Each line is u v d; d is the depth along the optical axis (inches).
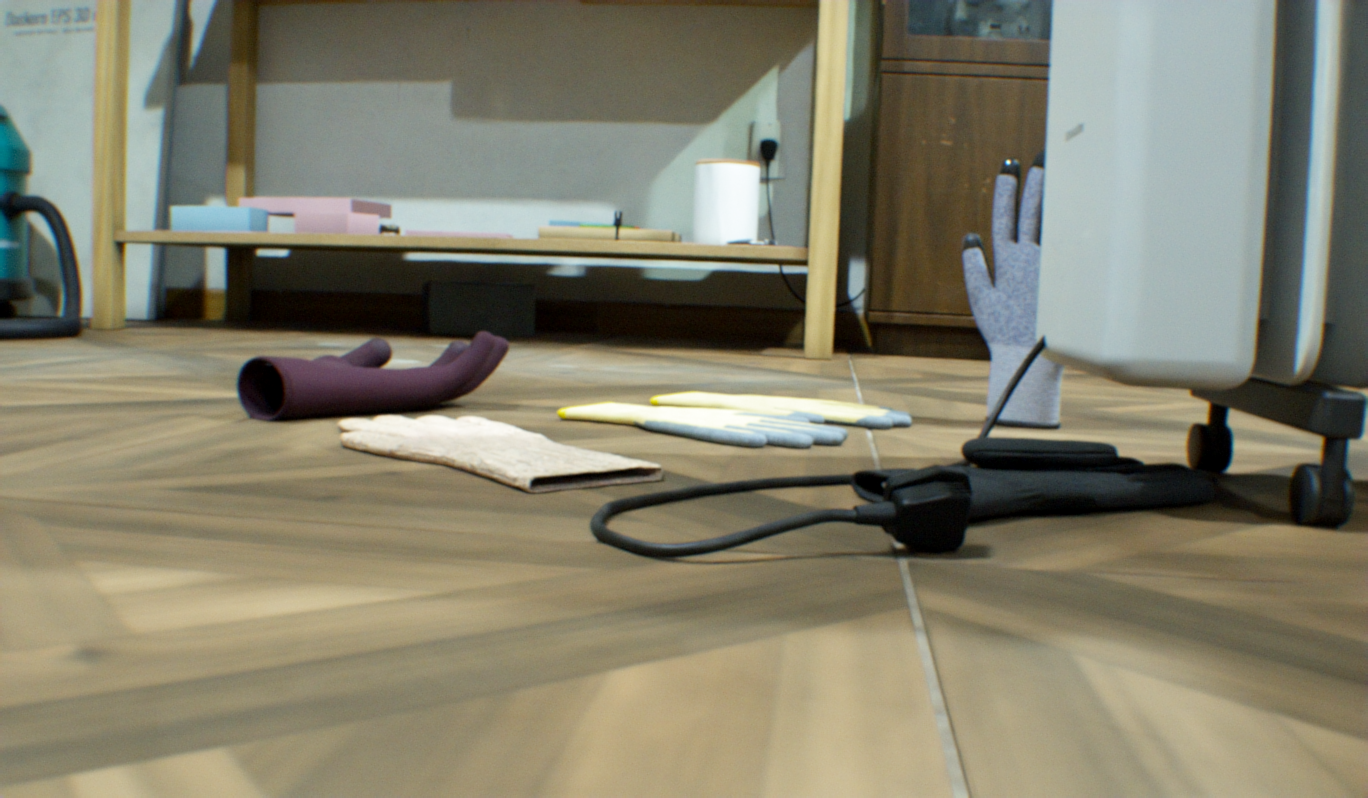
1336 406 22.91
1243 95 22.54
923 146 79.41
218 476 24.75
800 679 13.44
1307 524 23.83
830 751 11.34
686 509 23.38
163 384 43.69
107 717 11.16
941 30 92.11
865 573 18.65
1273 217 24.94
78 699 11.57
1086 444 26.34
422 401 37.47
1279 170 24.66
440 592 16.48
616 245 75.46
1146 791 10.52
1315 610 17.12
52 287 95.57
